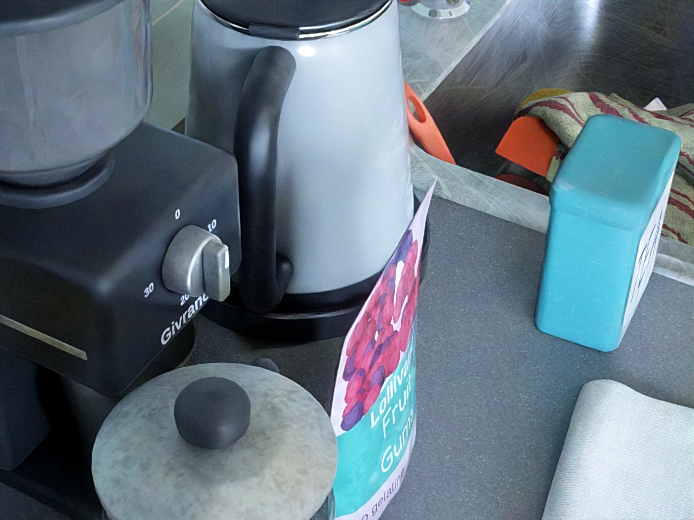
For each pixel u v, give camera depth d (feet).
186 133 2.856
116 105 2.172
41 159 2.107
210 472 1.798
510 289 3.056
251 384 1.924
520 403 2.802
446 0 3.831
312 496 1.819
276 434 1.851
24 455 2.568
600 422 2.696
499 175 4.143
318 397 2.807
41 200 2.178
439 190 3.296
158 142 2.322
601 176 2.728
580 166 2.750
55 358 2.234
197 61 2.694
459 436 2.734
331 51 2.568
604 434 2.679
